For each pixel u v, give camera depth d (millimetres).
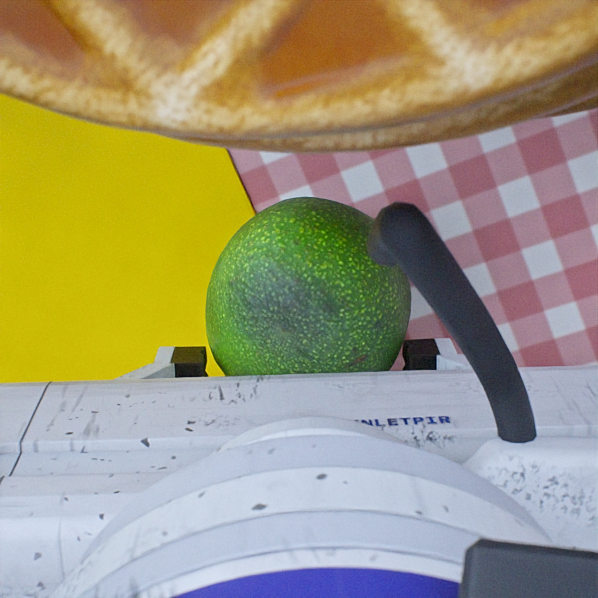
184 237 353
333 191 338
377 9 99
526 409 183
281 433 192
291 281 266
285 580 113
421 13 98
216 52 104
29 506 194
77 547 190
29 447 221
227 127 107
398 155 329
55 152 351
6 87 110
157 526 135
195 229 351
